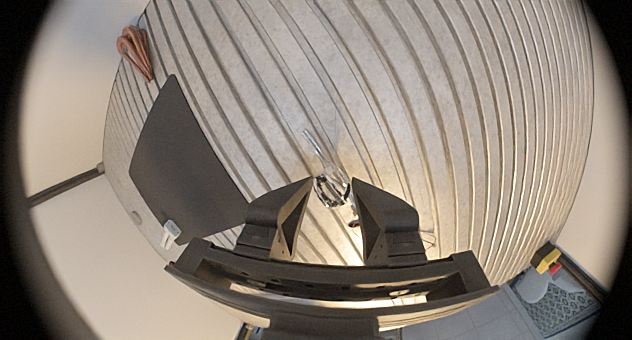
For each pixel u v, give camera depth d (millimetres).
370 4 100
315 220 215
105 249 237
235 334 498
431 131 139
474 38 92
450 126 132
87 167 230
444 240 189
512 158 124
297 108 152
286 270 55
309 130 159
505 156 127
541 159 109
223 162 189
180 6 108
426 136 142
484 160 144
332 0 103
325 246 219
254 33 124
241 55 142
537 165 114
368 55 122
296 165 176
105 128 220
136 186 264
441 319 940
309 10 110
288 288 67
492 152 130
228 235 248
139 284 294
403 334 1026
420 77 130
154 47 134
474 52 95
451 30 96
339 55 126
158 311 298
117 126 206
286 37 124
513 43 72
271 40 127
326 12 109
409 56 115
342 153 163
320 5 107
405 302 297
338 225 200
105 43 89
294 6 109
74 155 158
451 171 155
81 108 120
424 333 917
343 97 141
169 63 143
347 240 209
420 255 55
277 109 166
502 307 606
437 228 192
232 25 121
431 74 117
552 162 102
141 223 354
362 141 158
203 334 383
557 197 116
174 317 335
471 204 166
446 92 120
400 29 110
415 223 65
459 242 188
